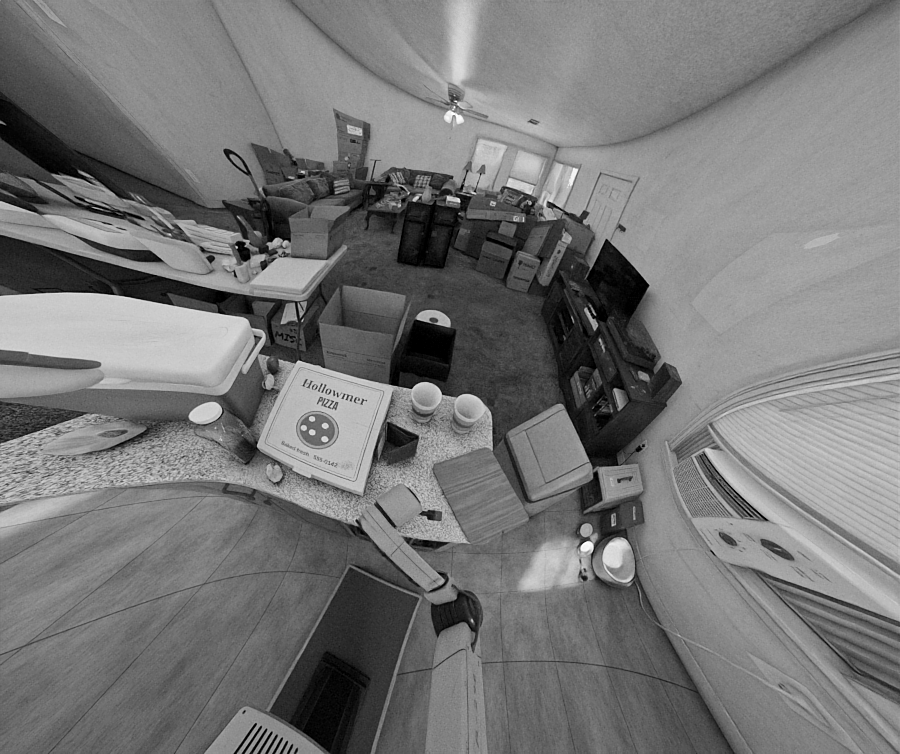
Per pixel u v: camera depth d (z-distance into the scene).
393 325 2.007
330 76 3.862
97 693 0.861
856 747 0.943
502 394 2.304
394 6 2.037
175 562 0.986
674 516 1.275
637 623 1.230
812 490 0.942
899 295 0.916
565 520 1.651
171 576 0.967
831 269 1.007
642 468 1.758
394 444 0.812
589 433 1.885
